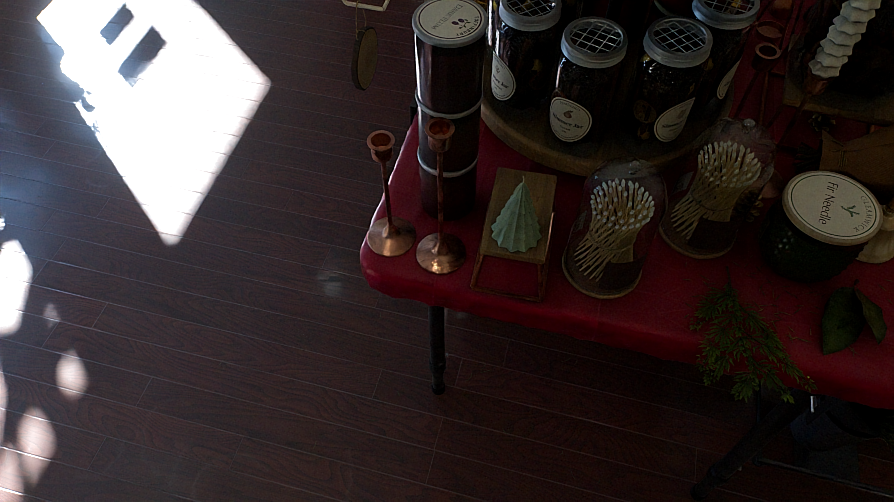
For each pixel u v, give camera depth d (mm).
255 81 2279
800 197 879
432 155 899
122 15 2484
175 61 2339
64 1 2532
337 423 1599
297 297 1797
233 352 1707
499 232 865
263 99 2229
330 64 2325
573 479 1520
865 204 872
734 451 1269
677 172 1056
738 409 1611
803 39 1097
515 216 832
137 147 2111
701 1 864
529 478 1522
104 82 2280
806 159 1020
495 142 1097
